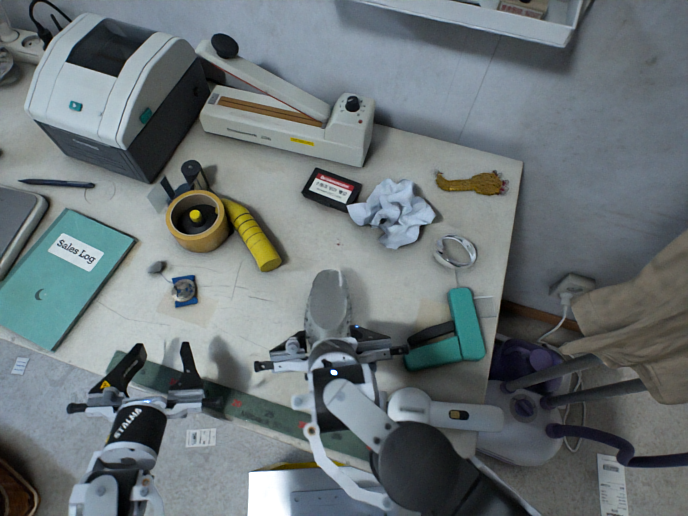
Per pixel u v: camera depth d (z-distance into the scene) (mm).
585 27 552
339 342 446
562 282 1121
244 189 741
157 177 751
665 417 1277
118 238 684
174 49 675
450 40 630
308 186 728
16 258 680
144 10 765
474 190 745
